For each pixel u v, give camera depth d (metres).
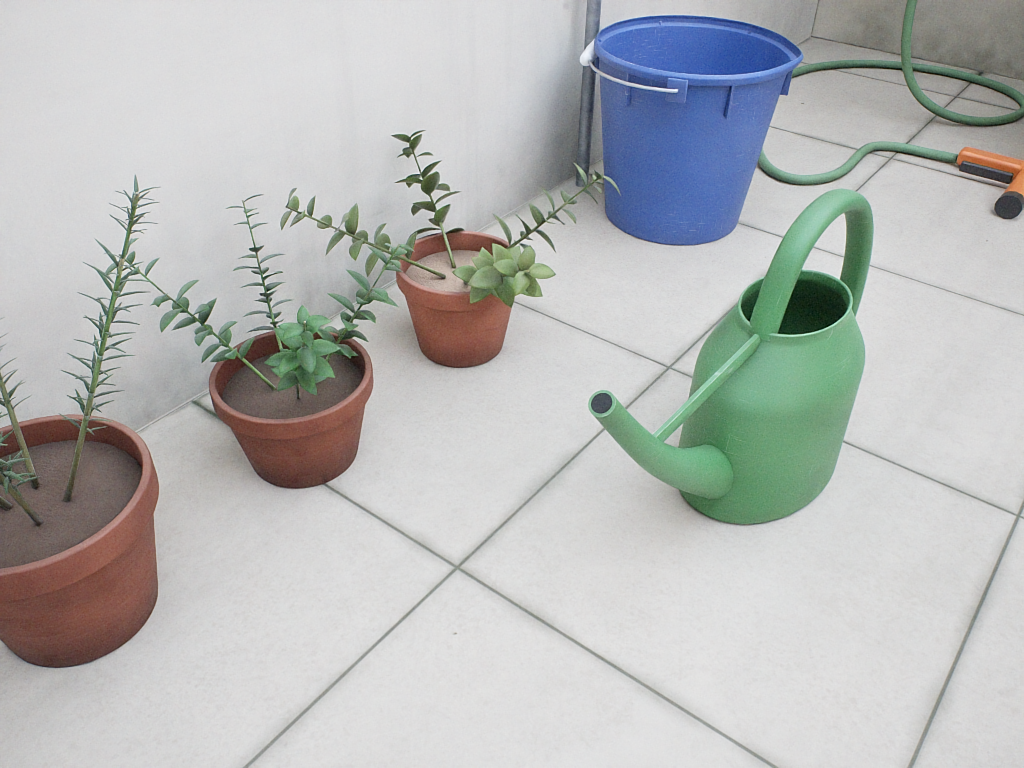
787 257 0.761
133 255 0.785
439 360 1.074
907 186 1.500
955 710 0.721
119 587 0.710
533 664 0.749
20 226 0.785
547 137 1.405
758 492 0.849
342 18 0.984
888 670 0.750
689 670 0.747
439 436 0.978
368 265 1.000
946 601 0.808
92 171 0.819
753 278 1.254
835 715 0.716
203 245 0.952
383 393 1.037
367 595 0.804
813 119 1.734
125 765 0.674
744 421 0.803
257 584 0.813
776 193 1.471
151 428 0.982
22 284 0.807
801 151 1.610
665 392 1.046
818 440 0.836
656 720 0.710
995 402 1.039
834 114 1.756
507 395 1.037
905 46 1.648
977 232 1.373
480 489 0.914
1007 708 0.723
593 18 1.315
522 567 0.833
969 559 0.848
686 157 1.223
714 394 0.813
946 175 1.537
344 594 0.805
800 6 2.037
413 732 0.699
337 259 1.127
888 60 2.025
